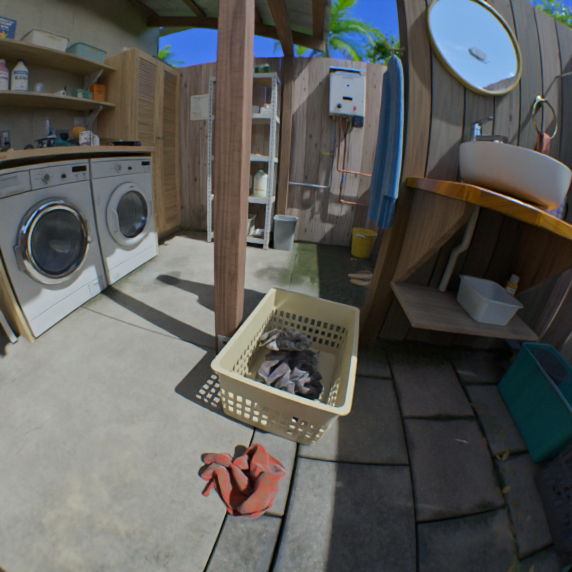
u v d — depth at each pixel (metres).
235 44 0.471
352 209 2.106
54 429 0.561
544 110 0.289
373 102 1.602
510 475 0.279
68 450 0.510
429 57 0.435
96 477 0.457
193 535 0.355
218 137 0.611
